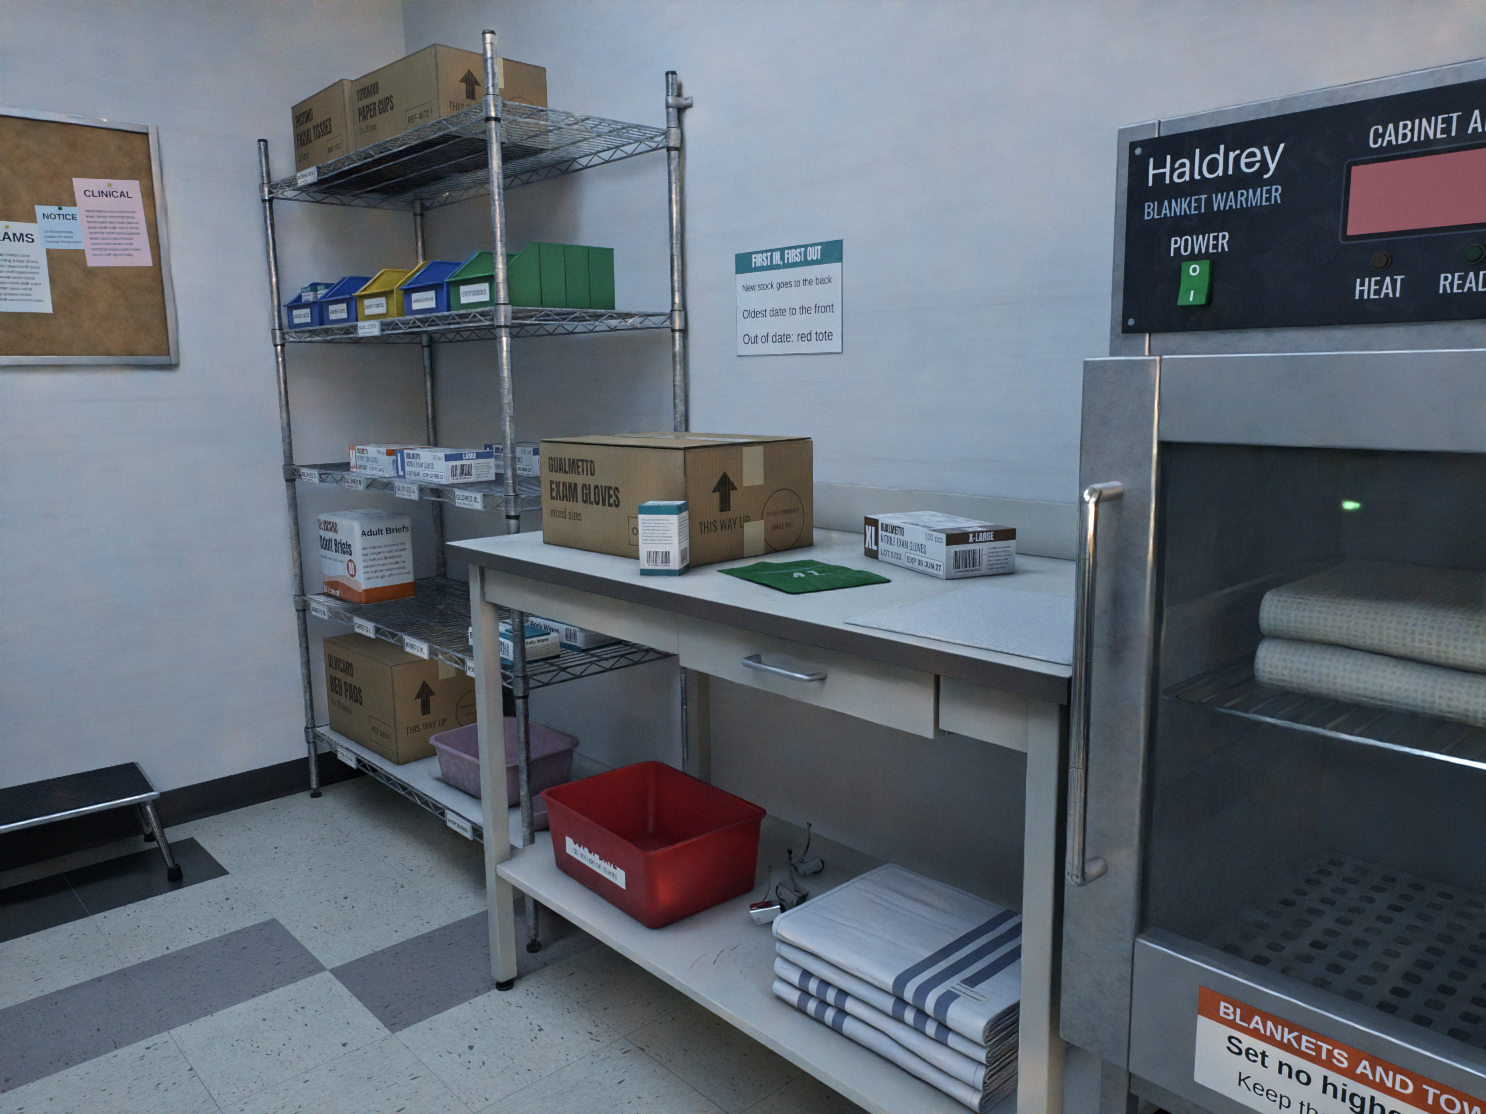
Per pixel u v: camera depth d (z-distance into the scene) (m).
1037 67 1.703
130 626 2.863
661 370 2.485
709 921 1.871
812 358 2.133
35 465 2.680
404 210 3.164
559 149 2.493
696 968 1.723
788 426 2.204
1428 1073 0.847
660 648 1.635
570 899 1.958
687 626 1.572
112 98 2.705
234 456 2.992
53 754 2.774
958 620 1.309
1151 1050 1.024
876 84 1.938
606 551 1.856
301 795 3.186
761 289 2.211
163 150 2.794
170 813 2.977
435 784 2.687
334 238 3.112
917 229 1.910
